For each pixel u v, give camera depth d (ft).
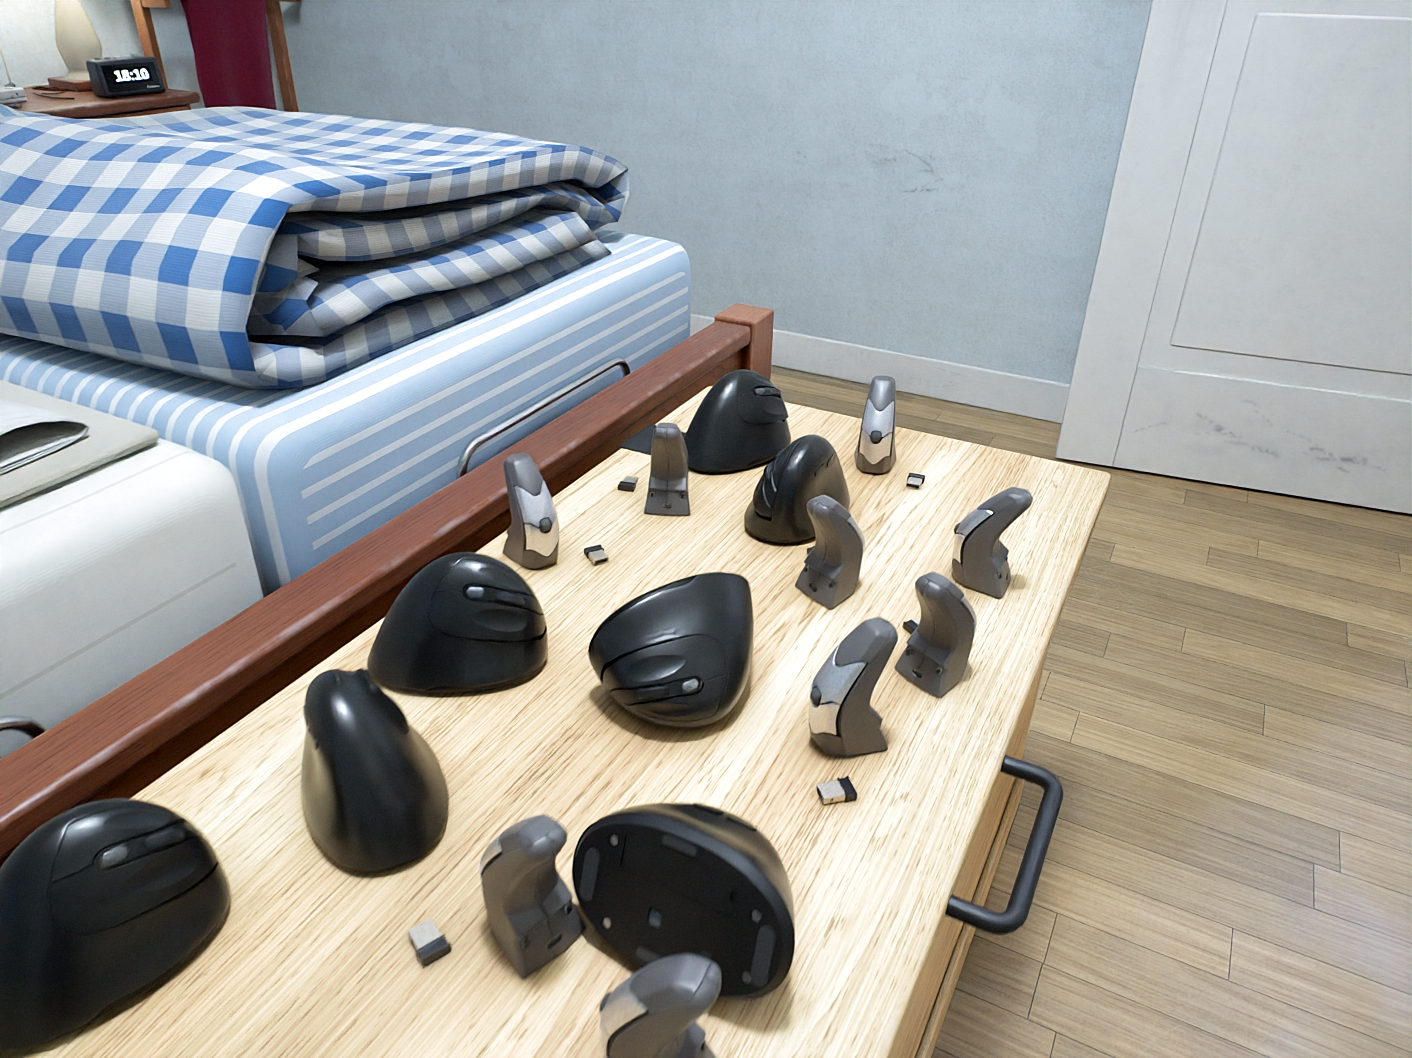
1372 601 5.243
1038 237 6.686
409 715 2.067
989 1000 3.219
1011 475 3.054
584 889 1.587
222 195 2.619
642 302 3.926
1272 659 4.799
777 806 1.866
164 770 2.166
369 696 1.776
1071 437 6.502
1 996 1.407
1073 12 6.025
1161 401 6.202
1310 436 6.000
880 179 7.012
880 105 6.792
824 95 6.939
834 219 7.297
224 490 2.415
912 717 2.087
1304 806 3.974
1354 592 5.315
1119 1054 3.069
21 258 2.797
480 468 3.072
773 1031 1.480
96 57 7.492
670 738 2.020
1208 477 6.322
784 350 7.922
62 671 2.145
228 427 2.561
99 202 2.832
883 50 6.628
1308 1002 3.232
